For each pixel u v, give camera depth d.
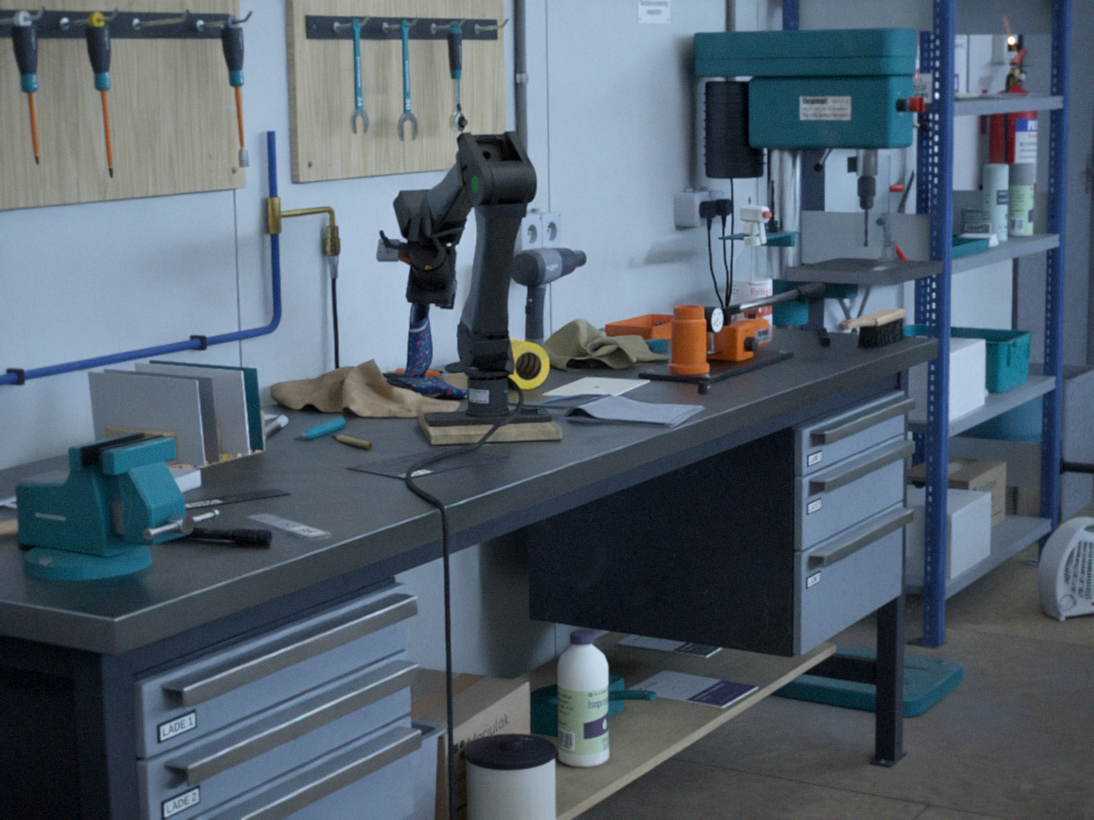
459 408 3.317
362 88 3.573
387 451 2.953
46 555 2.255
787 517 3.666
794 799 3.995
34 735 2.267
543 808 3.178
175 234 3.209
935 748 4.278
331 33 3.479
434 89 3.764
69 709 2.231
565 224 4.244
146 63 3.096
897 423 4.023
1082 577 5.226
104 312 3.085
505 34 3.991
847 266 4.522
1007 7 5.637
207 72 3.218
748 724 4.454
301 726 2.361
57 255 2.991
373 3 3.582
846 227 4.994
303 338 3.511
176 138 3.168
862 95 4.410
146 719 2.179
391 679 2.512
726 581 3.750
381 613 2.483
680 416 3.177
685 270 4.729
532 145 4.109
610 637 4.328
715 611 3.772
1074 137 7.469
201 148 3.220
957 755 4.232
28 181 2.905
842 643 5.065
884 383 3.996
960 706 4.554
